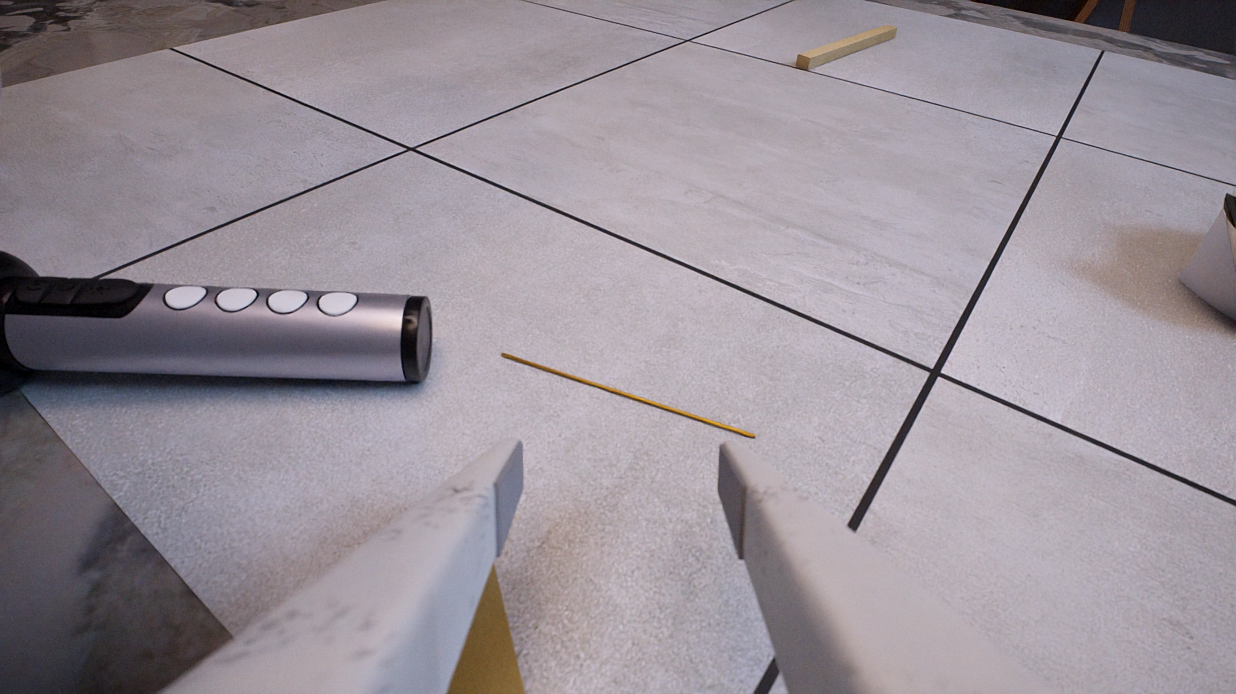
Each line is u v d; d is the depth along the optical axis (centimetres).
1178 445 23.0
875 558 9.7
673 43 57.4
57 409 21.9
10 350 20.3
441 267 29.3
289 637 7.4
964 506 20.5
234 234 30.7
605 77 49.7
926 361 25.9
